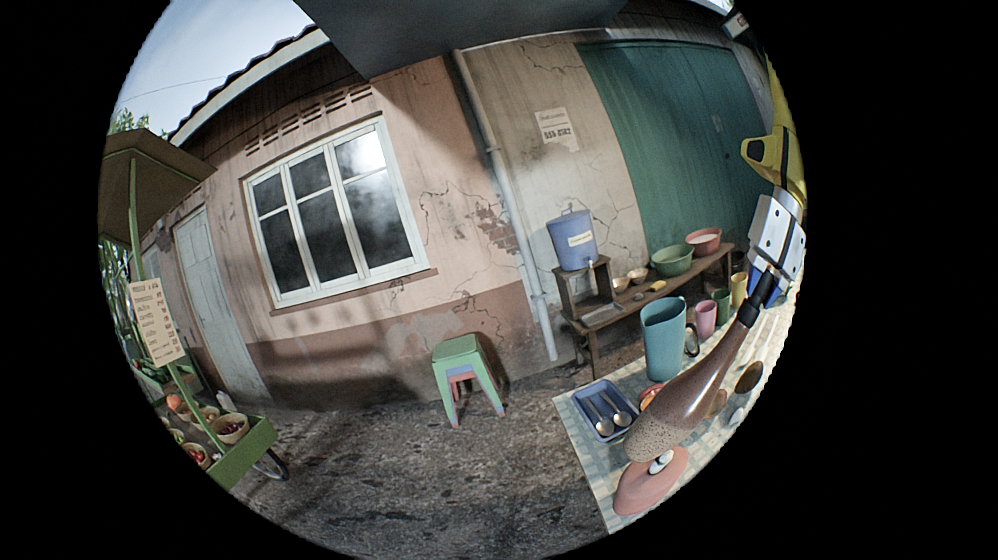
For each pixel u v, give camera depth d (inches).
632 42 73.80
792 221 3.47
